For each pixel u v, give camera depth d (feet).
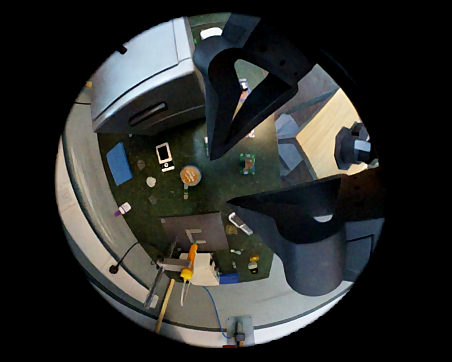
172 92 0.367
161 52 0.219
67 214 0.442
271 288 1.547
